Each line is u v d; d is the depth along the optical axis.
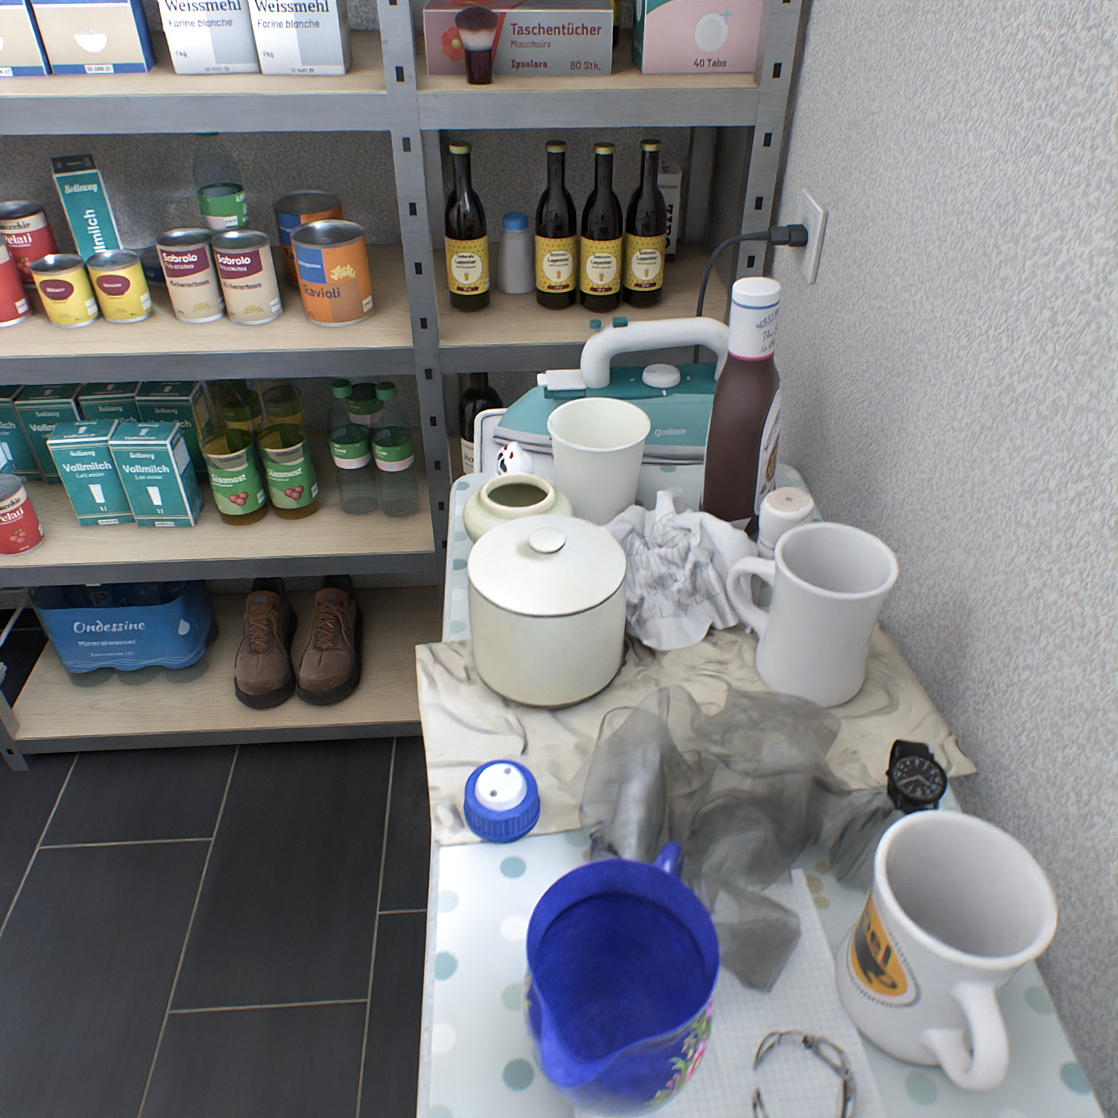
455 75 1.124
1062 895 0.617
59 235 1.536
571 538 0.700
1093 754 0.578
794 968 0.559
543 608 0.645
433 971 0.560
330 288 1.272
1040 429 0.622
